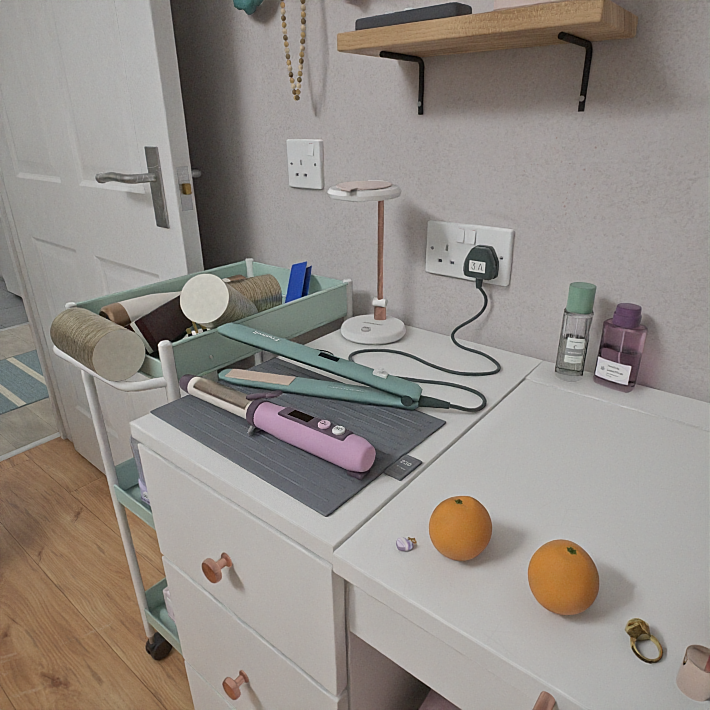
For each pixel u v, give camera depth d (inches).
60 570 55.10
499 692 15.67
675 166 24.47
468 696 16.65
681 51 22.97
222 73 41.09
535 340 31.71
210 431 23.86
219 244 48.28
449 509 16.29
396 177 34.19
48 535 59.87
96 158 44.52
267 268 42.30
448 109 30.52
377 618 18.44
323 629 19.57
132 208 43.08
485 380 28.57
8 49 49.10
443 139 31.31
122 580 53.83
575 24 20.55
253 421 22.90
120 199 43.92
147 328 29.98
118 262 47.76
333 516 18.84
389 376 25.48
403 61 31.32
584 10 20.14
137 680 44.02
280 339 26.56
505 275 31.22
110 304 32.87
